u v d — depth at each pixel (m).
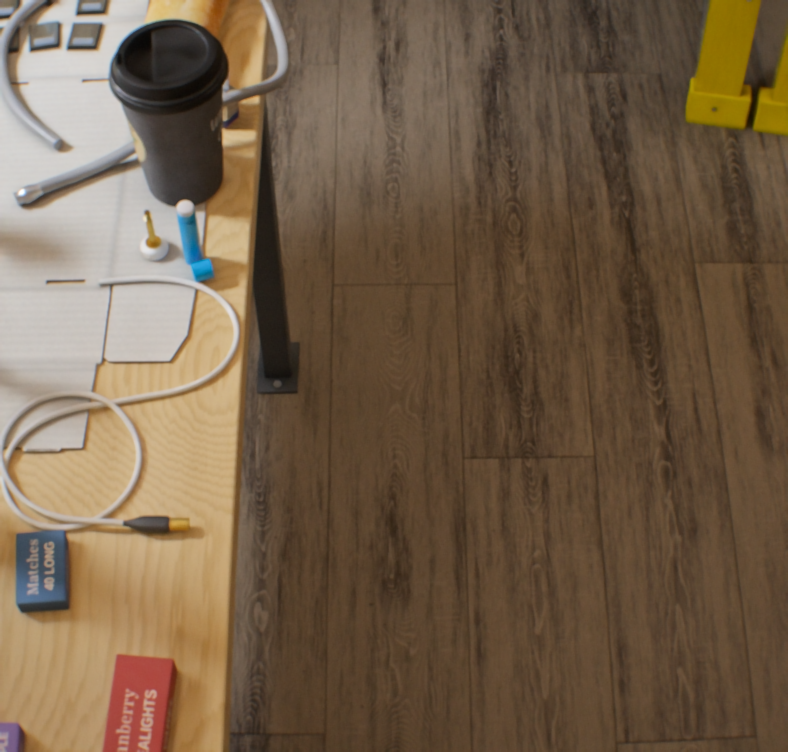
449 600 1.989
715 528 2.046
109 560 1.073
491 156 2.437
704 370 2.197
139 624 1.044
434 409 2.161
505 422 2.148
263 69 1.363
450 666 1.934
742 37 2.316
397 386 2.183
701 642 1.948
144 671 1.002
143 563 1.072
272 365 2.159
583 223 2.356
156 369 1.168
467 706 1.902
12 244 1.237
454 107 2.500
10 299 1.204
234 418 1.142
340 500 2.077
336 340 2.230
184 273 1.218
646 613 1.975
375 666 1.935
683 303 2.267
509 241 2.335
